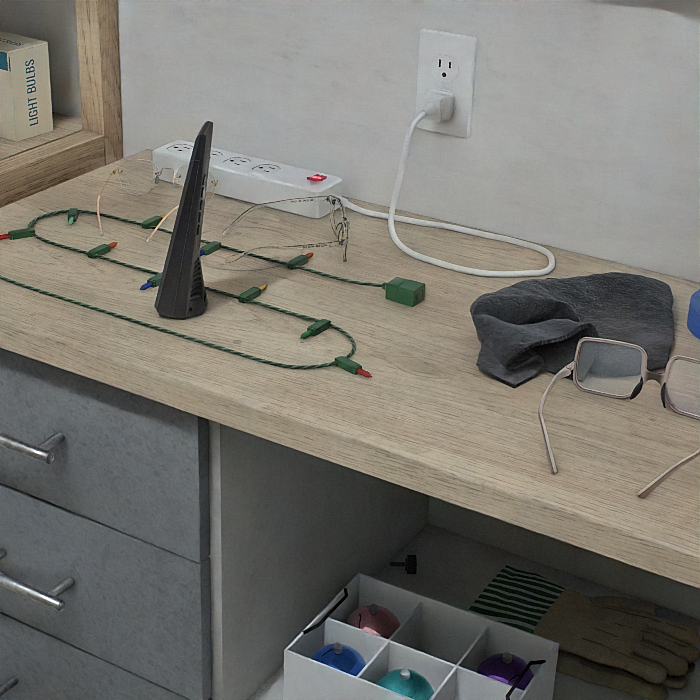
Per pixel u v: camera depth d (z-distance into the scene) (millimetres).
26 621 1534
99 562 1429
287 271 1473
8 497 1468
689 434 1187
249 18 1667
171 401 1257
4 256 1484
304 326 1354
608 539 1063
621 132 1472
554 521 1083
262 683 1508
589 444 1167
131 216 1601
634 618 1594
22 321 1343
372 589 1555
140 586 1409
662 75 1426
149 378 1261
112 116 1809
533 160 1538
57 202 1634
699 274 1485
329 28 1613
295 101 1676
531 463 1136
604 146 1488
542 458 1143
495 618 1589
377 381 1256
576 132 1499
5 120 1764
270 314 1376
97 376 1297
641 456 1152
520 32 1490
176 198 1659
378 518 1662
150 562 1387
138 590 1413
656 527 1057
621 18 1426
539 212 1558
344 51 1614
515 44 1499
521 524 1101
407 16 1554
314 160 1694
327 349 1310
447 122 1571
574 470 1128
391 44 1578
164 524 1355
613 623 1583
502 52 1510
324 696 1428
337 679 1409
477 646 1474
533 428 1188
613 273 1408
